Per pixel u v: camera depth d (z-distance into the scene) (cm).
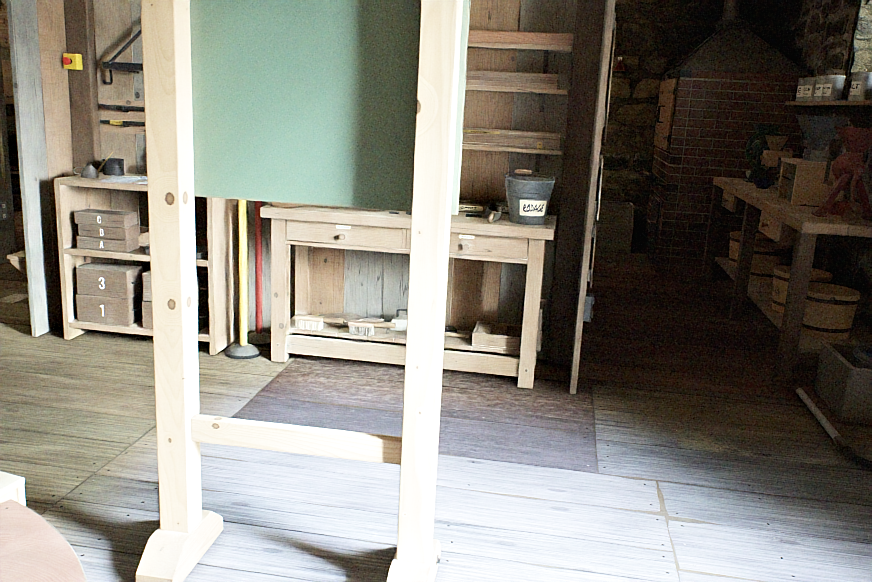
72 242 417.7
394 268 431.3
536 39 374.9
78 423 321.3
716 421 358.5
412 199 193.9
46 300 429.2
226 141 206.5
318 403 355.7
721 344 477.2
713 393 393.1
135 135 438.6
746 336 497.3
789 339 410.6
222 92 203.6
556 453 316.5
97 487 271.4
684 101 638.8
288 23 197.0
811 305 427.2
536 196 366.1
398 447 212.9
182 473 221.8
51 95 417.9
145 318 414.6
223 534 246.8
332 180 204.7
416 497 212.7
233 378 379.7
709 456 321.3
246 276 405.4
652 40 753.0
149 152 201.0
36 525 208.1
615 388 393.5
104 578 222.0
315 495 273.7
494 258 374.2
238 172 208.0
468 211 401.0
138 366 389.2
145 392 357.0
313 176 205.2
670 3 744.2
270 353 418.4
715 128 639.6
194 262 214.6
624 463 311.1
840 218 415.9
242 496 270.5
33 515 212.7
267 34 198.4
